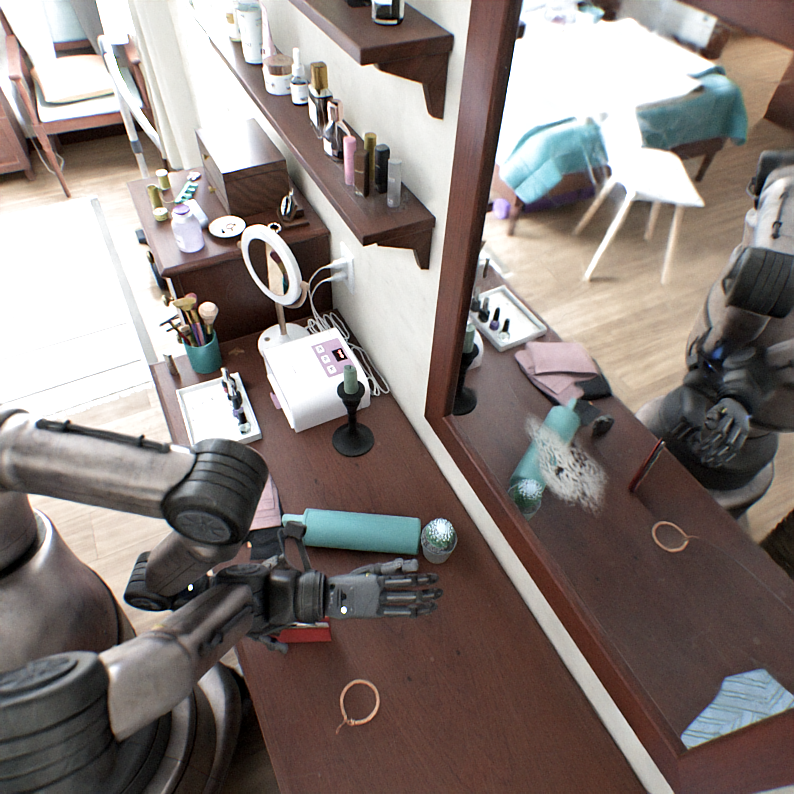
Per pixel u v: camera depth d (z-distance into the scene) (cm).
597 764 92.8
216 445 63.5
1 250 293.9
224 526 60.7
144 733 107.1
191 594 84.4
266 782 153.3
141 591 80.3
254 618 70.6
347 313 155.4
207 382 139.3
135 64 293.9
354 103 106.3
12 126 312.8
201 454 63.0
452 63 74.5
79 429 62.2
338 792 89.5
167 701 49.9
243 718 162.7
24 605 68.5
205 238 139.8
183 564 72.8
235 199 141.1
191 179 156.7
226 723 139.0
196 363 140.7
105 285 278.7
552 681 100.5
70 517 200.8
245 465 63.3
